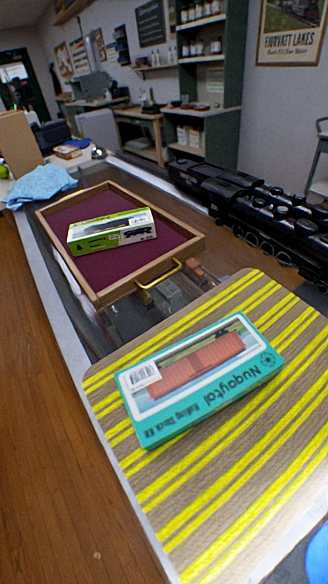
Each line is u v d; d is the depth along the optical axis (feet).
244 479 0.682
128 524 2.681
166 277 1.259
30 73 18.367
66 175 2.554
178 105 7.138
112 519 2.729
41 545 2.559
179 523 0.622
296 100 5.351
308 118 5.359
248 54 5.635
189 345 0.902
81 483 3.043
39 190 2.368
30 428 3.622
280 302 1.147
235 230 1.521
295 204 1.290
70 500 2.902
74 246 1.479
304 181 6.366
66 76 16.450
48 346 4.729
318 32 4.195
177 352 0.887
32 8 12.805
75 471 3.154
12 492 2.987
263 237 1.294
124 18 8.482
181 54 6.615
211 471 0.710
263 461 0.710
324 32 4.104
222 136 6.961
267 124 6.358
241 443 0.757
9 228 8.533
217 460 0.730
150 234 1.546
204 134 6.597
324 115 5.025
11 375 4.329
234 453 0.738
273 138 6.449
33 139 2.605
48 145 4.018
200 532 0.602
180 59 6.697
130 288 1.276
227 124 6.786
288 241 1.191
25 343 4.829
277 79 5.428
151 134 11.520
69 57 14.473
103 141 8.902
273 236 1.262
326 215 1.171
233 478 0.688
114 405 0.894
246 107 6.593
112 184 2.131
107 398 0.915
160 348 1.050
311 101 5.086
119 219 1.557
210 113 6.229
